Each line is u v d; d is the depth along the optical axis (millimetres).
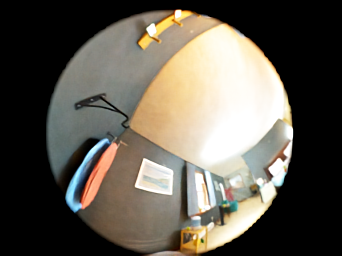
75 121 147
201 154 1934
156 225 467
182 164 1908
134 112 1233
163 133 1514
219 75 721
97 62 91
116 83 316
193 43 452
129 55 205
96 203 269
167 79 874
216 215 1041
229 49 334
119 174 766
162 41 249
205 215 947
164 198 924
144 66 426
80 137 219
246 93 754
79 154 230
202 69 721
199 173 2141
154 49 299
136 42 145
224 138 1511
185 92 983
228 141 1570
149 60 398
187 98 1041
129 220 366
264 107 728
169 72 805
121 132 1186
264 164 896
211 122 1273
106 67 155
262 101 672
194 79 841
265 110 758
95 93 206
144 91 948
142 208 609
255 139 1461
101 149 404
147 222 459
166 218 633
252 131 1275
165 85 934
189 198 1030
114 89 341
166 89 973
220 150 1811
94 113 283
